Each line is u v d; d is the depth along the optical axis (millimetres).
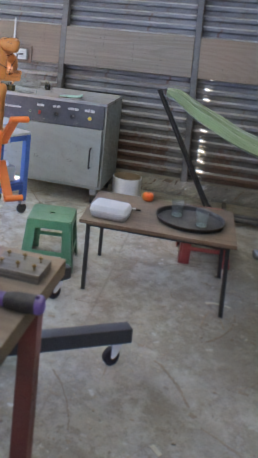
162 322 2444
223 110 4326
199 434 1781
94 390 1950
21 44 4658
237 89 4289
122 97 4389
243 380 2081
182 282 2851
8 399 1865
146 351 2213
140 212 2806
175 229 2609
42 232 3126
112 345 2089
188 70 4284
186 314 2531
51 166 3978
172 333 2362
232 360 2204
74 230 3090
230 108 4307
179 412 1876
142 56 4378
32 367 1154
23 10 4745
